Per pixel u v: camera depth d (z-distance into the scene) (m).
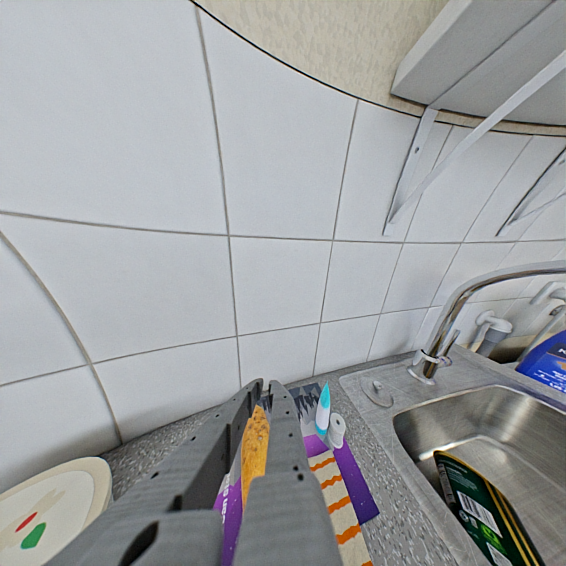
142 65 0.158
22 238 0.171
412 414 0.352
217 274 0.233
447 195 0.327
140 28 0.154
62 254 0.180
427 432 0.392
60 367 0.217
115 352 0.228
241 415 0.072
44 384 0.219
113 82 0.157
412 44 0.221
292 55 0.185
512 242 0.452
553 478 0.421
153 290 0.214
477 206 0.364
